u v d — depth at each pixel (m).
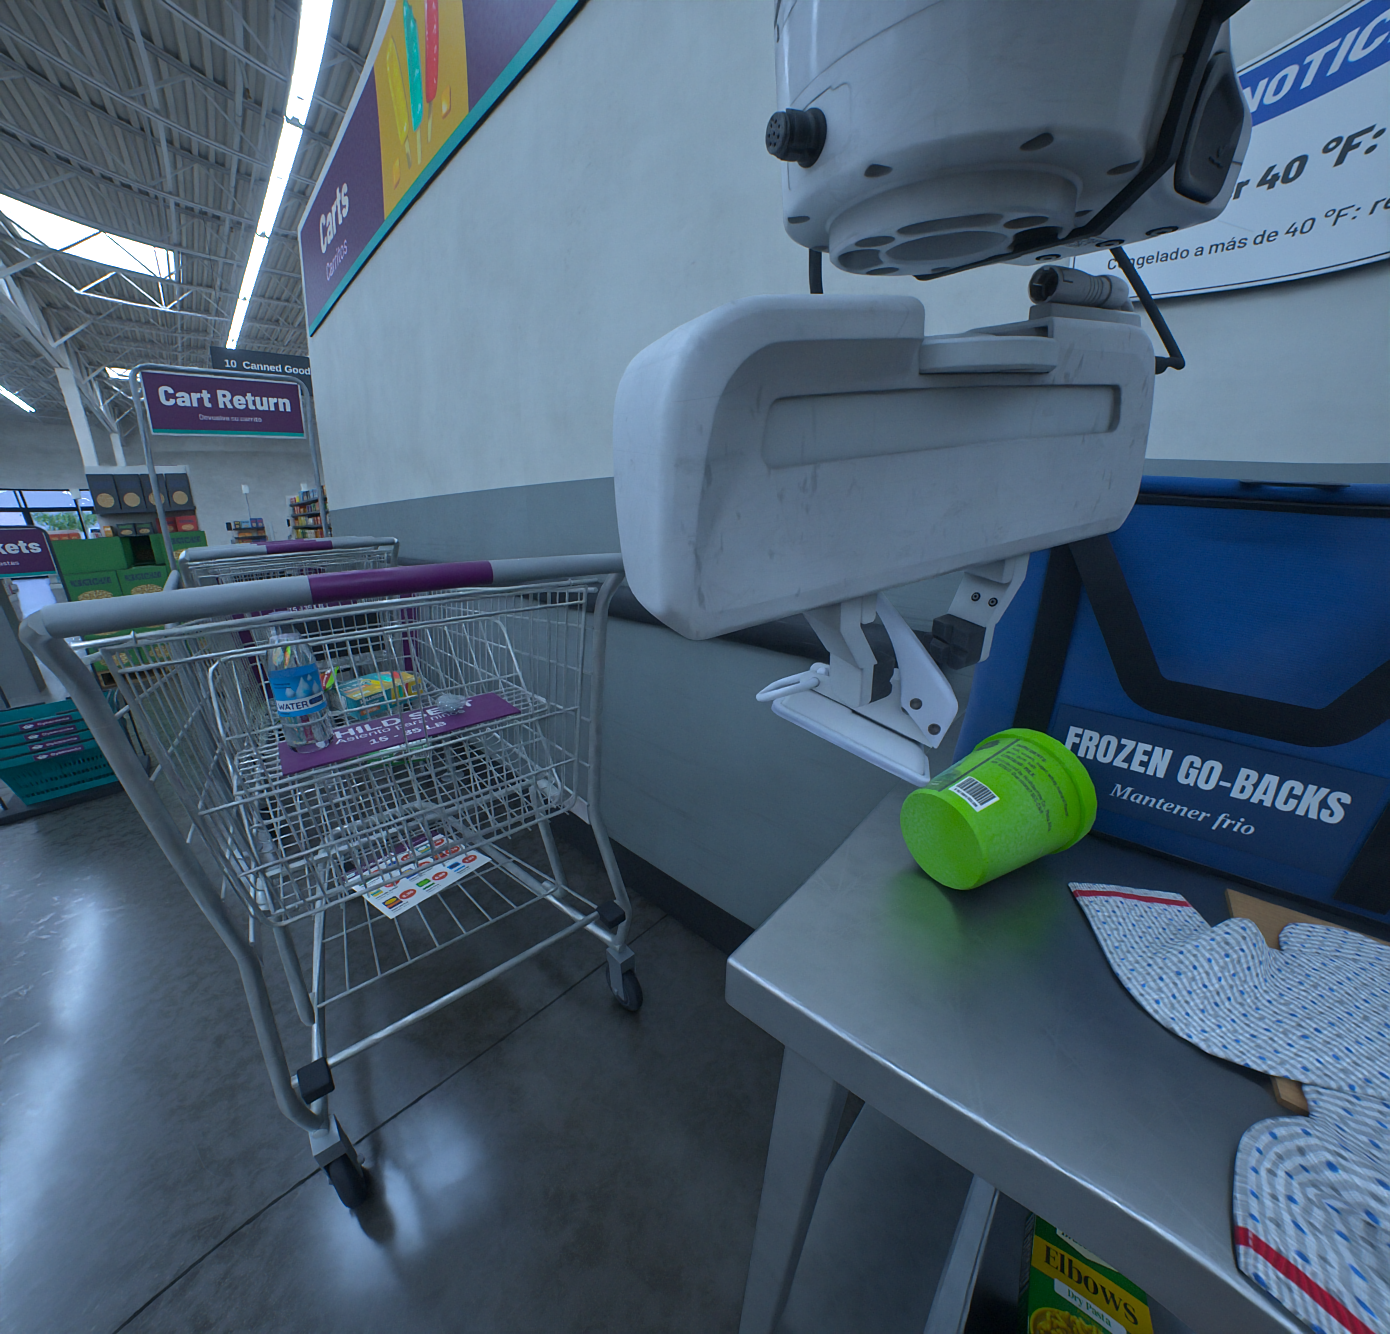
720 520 0.109
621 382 0.121
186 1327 0.576
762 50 0.656
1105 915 0.290
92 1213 0.672
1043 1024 0.228
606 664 1.322
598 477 1.164
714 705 1.094
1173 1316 0.471
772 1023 0.261
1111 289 0.141
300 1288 0.610
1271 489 0.261
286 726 0.633
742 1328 0.505
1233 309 0.433
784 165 0.109
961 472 0.132
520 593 0.753
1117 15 0.069
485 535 1.605
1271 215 0.392
